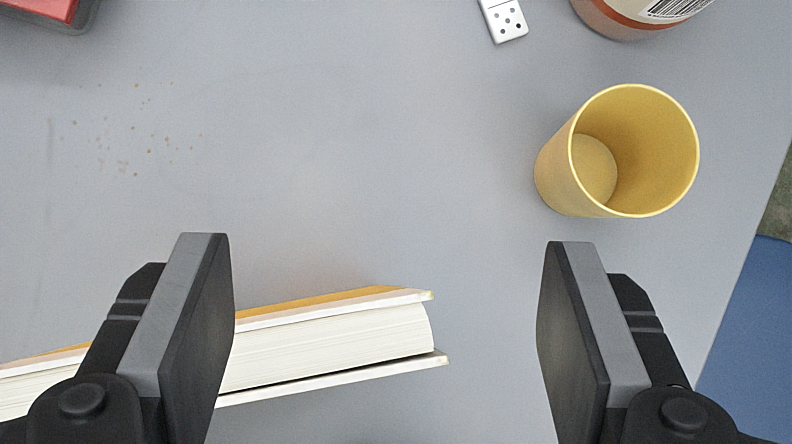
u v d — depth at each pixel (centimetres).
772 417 83.5
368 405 51.0
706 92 54.7
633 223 53.5
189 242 12.5
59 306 49.8
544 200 52.7
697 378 53.1
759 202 54.4
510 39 53.2
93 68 51.2
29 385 26.6
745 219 54.3
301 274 51.3
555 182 47.5
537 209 53.0
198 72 51.8
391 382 51.3
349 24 52.9
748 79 55.1
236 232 51.2
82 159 50.7
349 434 50.8
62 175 50.5
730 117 54.7
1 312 49.5
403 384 51.3
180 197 51.0
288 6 52.6
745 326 84.1
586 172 53.1
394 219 52.1
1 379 26.6
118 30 51.5
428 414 51.3
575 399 10.9
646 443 8.8
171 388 9.9
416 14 53.4
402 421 51.2
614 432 9.6
